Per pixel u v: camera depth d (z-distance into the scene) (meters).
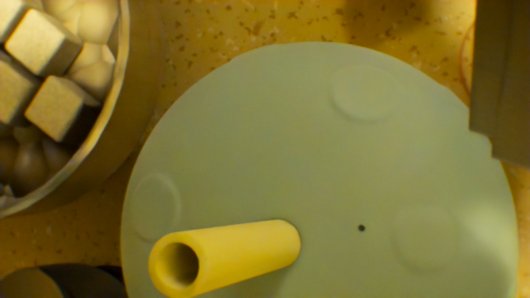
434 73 0.233
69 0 0.246
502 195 0.152
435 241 0.143
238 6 0.254
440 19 0.233
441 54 0.232
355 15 0.241
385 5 0.239
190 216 0.156
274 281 0.148
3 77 0.236
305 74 0.157
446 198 0.145
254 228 0.128
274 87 0.157
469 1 0.231
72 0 0.245
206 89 0.166
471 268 0.145
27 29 0.234
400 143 0.147
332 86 0.153
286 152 0.150
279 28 0.249
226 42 0.254
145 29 0.218
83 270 0.224
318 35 0.245
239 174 0.153
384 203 0.145
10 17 0.237
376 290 0.144
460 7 0.231
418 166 0.146
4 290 0.223
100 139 0.210
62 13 0.246
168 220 0.158
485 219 0.147
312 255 0.146
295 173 0.149
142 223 0.163
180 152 0.161
